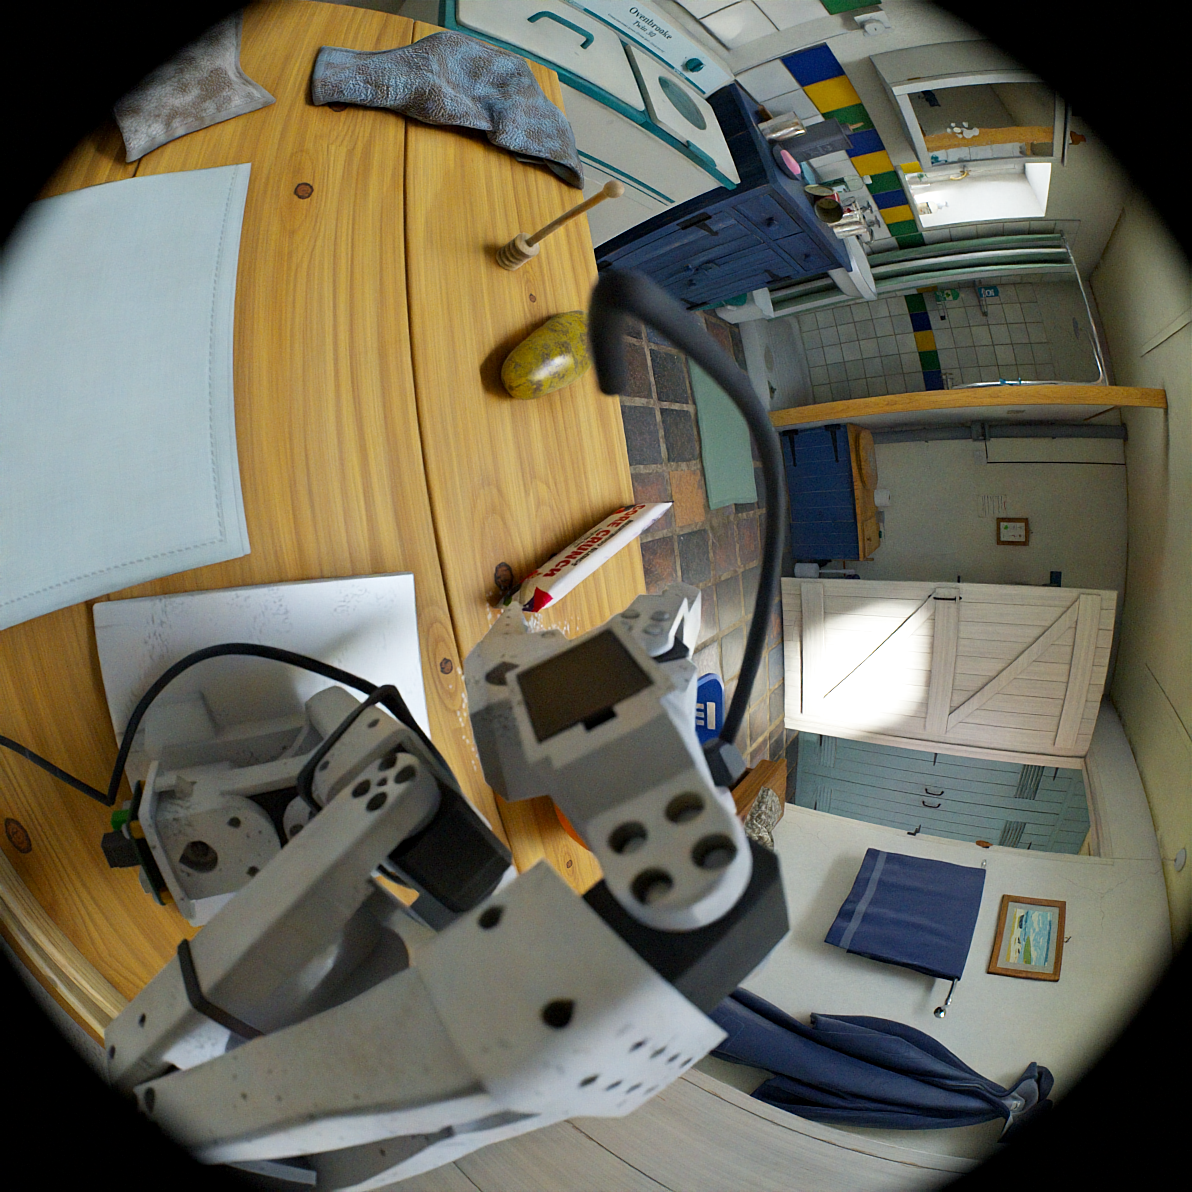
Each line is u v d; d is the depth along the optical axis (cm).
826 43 45.4
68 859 10.0
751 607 237.3
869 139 83.1
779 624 265.0
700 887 5.5
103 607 12.3
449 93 18.4
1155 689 102.7
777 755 279.6
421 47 15.0
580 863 35.6
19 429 8.2
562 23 33.9
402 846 9.7
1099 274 99.3
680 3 40.4
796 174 83.3
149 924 12.7
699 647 203.5
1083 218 70.0
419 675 23.9
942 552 250.1
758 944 6.5
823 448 243.3
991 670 180.1
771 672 260.7
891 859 130.9
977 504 225.0
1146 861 64.1
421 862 9.6
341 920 7.9
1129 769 110.0
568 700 9.3
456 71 18.3
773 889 6.2
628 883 6.0
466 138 23.5
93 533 12.0
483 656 13.9
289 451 19.8
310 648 19.7
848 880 137.3
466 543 27.7
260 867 11.6
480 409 27.7
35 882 7.8
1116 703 153.5
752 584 237.0
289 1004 7.5
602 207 85.0
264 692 18.1
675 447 185.7
